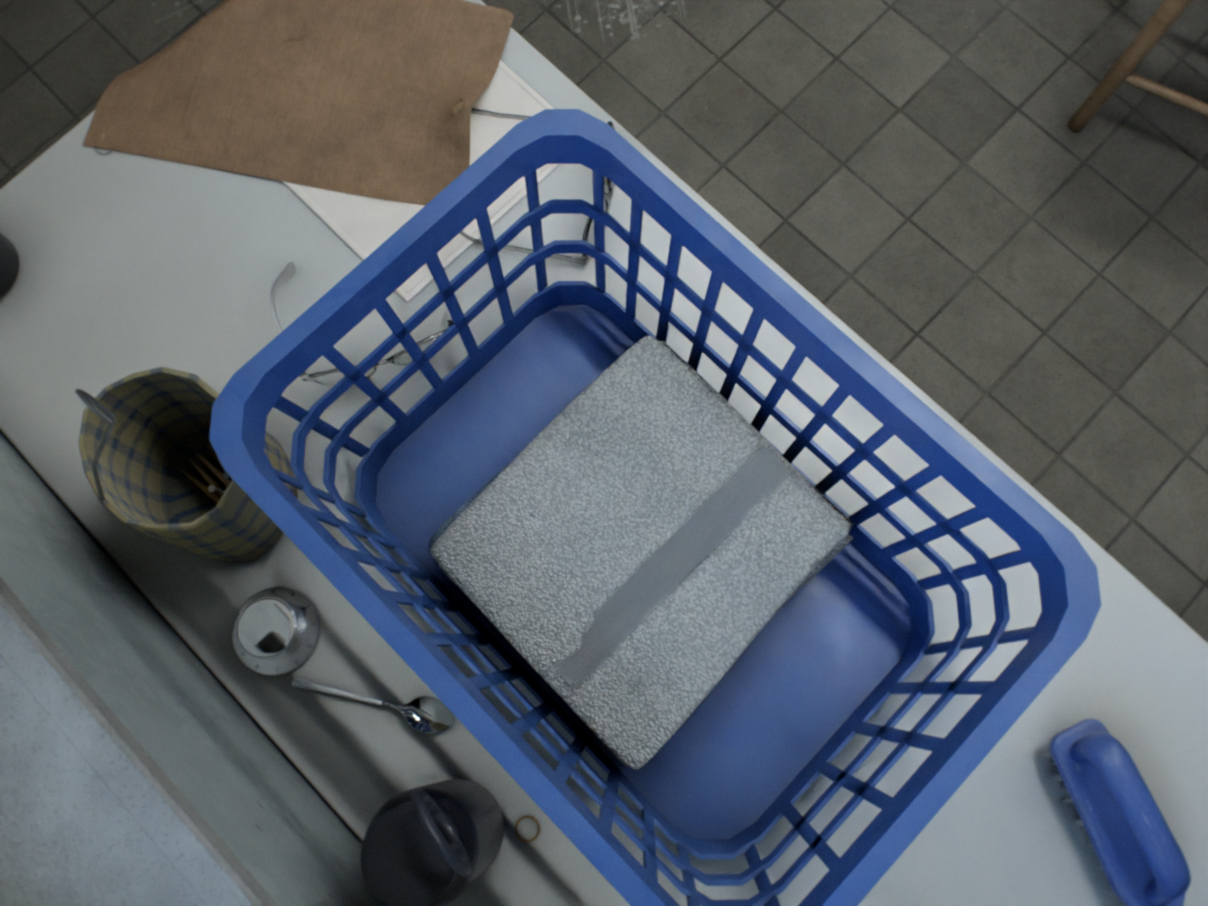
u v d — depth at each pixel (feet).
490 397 3.237
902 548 2.930
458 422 3.217
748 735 2.979
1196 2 6.844
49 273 3.363
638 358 2.926
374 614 2.367
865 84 6.687
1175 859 2.643
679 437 2.863
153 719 2.350
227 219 3.408
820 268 6.368
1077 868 2.896
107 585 2.901
